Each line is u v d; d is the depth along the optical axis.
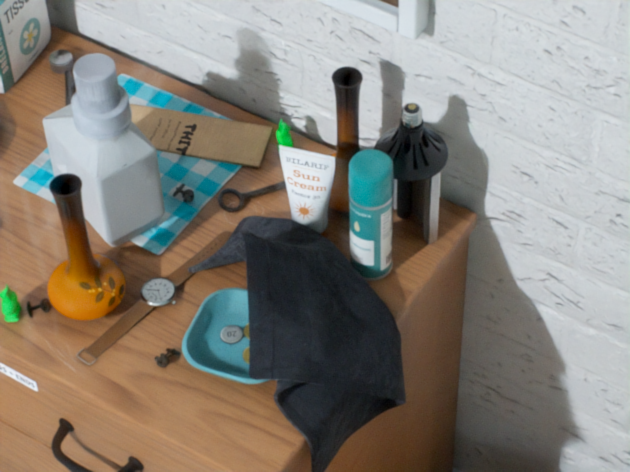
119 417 1.723
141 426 1.709
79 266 1.746
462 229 1.868
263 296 1.696
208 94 2.019
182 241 1.866
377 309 1.767
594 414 2.049
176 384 1.738
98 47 2.078
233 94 2.016
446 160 1.776
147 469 1.797
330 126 1.951
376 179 1.699
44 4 2.042
